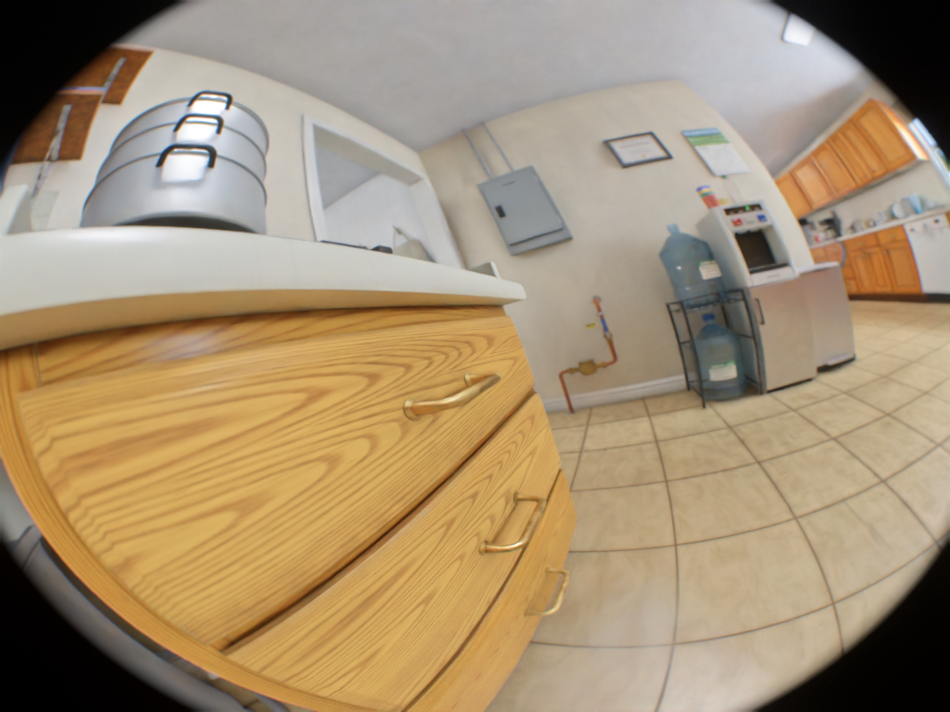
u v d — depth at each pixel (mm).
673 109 959
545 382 1750
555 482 466
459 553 190
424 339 250
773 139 1266
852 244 1177
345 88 833
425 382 234
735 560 289
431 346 256
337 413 153
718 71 561
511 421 372
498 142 1496
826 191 1256
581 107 1202
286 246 122
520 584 244
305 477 121
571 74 935
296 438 126
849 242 1211
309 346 154
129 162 89
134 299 60
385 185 1898
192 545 56
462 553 193
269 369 125
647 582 346
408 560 147
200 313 105
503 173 1549
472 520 222
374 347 196
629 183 1279
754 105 816
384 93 968
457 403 200
